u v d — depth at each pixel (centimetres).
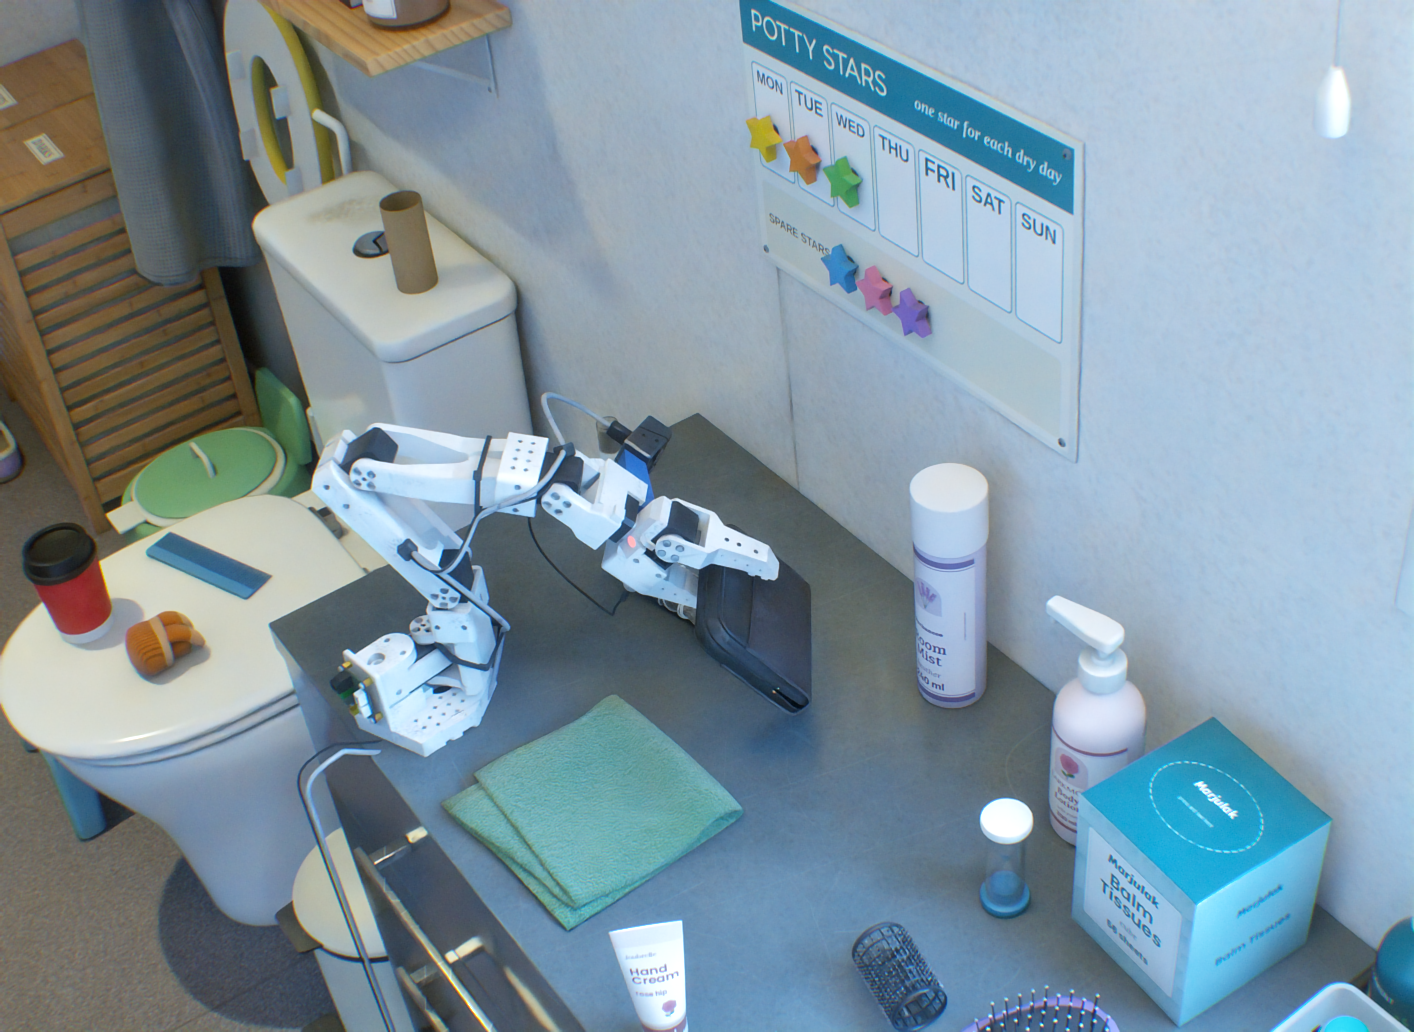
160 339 287.0
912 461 140.9
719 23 136.3
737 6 132.3
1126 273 109.4
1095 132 106.0
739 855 128.2
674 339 167.3
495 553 156.3
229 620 207.5
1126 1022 114.2
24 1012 222.1
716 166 146.5
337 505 128.2
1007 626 139.5
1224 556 113.2
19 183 264.1
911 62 117.6
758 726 137.7
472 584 136.3
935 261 125.5
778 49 130.2
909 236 126.8
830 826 129.5
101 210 271.5
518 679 144.1
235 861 219.6
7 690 202.6
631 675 143.3
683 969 111.1
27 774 255.2
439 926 147.8
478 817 131.9
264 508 223.6
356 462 126.4
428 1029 179.5
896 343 134.5
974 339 125.6
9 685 203.1
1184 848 108.9
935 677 135.5
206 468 278.0
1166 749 115.2
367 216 206.0
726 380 161.9
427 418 193.3
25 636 209.4
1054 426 122.1
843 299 138.1
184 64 248.0
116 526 274.9
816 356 146.4
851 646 143.4
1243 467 107.9
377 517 128.7
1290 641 111.1
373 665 135.9
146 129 244.9
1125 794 112.7
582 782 133.7
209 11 240.6
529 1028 135.2
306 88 214.0
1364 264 92.4
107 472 294.7
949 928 121.5
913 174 123.1
